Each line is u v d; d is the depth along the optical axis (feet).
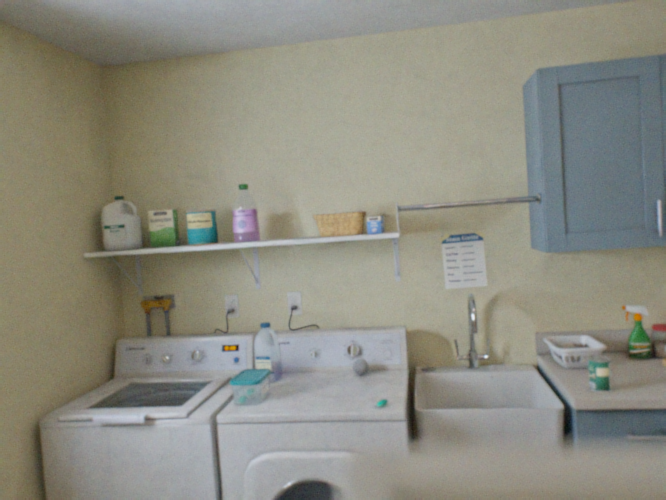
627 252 8.156
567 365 7.544
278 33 8.185
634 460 1.011
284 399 7.076
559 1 7.740
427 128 8.474
